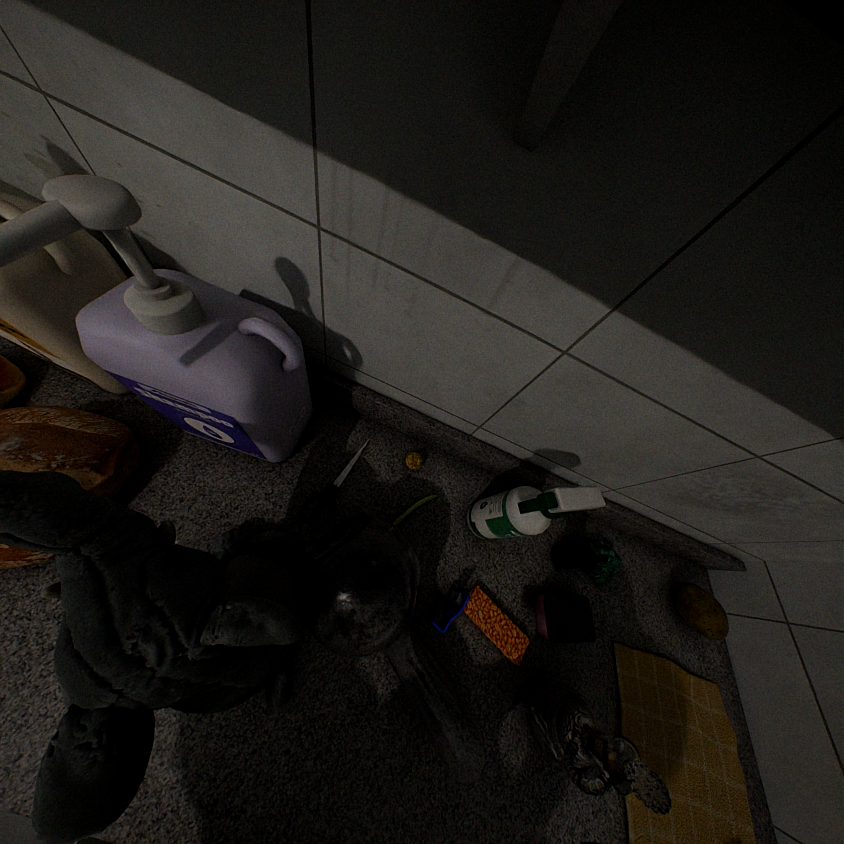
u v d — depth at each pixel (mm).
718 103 127
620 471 416
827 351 195
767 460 300
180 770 247
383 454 475
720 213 157
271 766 266
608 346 253
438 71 148
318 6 142
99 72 200
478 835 285
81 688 136
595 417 337
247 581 221
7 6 183
